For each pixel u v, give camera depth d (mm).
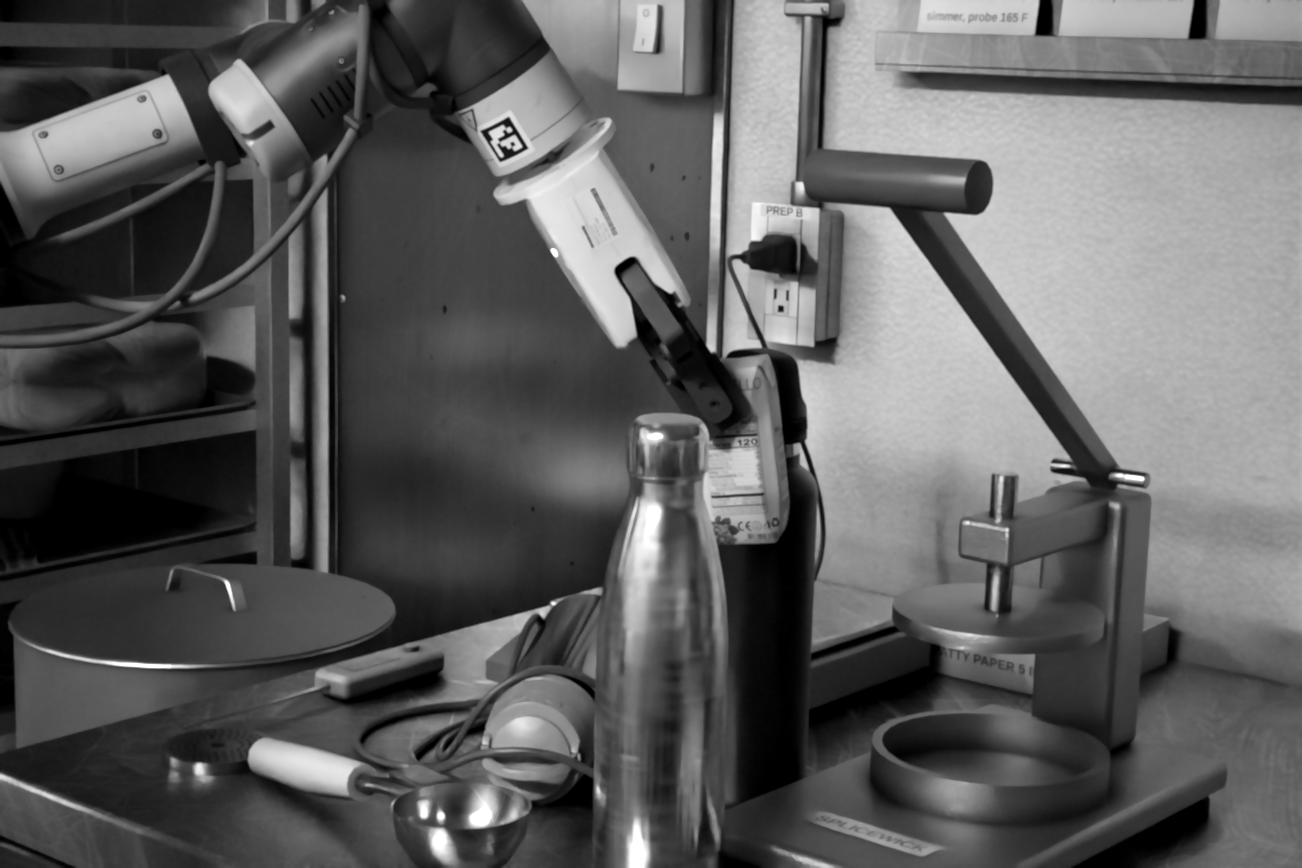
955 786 1256
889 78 1801
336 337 2260
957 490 1811
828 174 1168
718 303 1935
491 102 1163
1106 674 1364
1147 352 1685
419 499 2217
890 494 1854
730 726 1334
